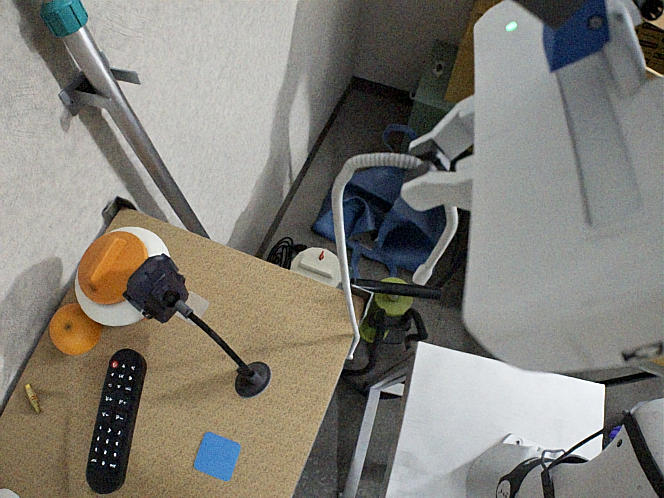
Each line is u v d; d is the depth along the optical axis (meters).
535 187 0.102
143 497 0.380
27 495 0.367
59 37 0.311
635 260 0.065
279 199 1.407
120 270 0.385
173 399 0.432
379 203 1.541
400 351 1.315
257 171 1.094
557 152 0.101
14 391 0.422
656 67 0.835
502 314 0.090
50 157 0.398
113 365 0.425
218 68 0.684
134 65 0.473
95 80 0.375
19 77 0.314
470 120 0.161
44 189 0.407
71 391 0.429
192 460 0.403
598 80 0.101
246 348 0.462
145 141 0.490
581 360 0.090
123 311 0.382
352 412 1.224
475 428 0.570
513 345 0.091
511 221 0.104
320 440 1.183
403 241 1.465
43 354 0.447
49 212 0.427
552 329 0.079
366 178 1.536
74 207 0.469
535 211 0.098
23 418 0.408
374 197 1.526
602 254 0.075
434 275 1.442
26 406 0.415
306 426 0.424
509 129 0.122
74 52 0.336
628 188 0.080
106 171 0.507
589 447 0.549
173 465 0.399
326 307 0.487
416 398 0.592
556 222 0.091
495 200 0.112
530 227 0.097
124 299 0.380
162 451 0.405
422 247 1.395
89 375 0.439
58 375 0.436
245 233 1.188
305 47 1.066
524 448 0.488
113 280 0.380
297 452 0.411
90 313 0.384
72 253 0.494
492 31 0.161
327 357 0.460
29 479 0.376
